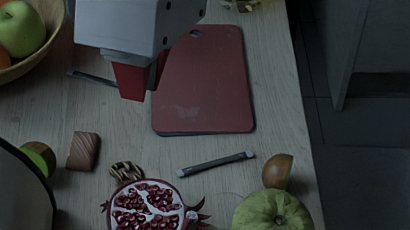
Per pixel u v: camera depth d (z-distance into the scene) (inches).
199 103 44.96
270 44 49.30
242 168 42.15
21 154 36.40
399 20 77.49
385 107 87.40
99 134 43.38
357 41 79.27
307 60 92.34
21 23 44.00
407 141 83.97
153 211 37.35
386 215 54.49
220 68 47.09
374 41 79.35
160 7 20.98
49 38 45.69
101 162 41.99
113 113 44.53
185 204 40.30
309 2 99.97
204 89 45.77
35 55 42.86
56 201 40.06
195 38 48.89
